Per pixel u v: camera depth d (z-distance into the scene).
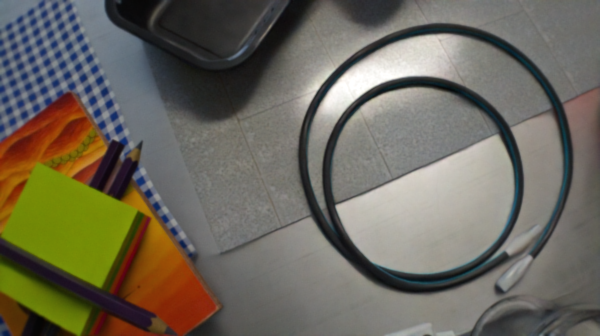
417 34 0.410
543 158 0.382
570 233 0.365
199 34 0.406
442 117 0.388
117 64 0.401
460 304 0.349
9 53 0.402
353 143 0.381
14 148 0.334
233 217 0.363
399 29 0.411
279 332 0.342
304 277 0.354
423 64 0.402
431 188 0.374
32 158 0.332
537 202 0.372
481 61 0.404
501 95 0.395
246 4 0.415
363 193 0.372
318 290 0.351
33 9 0.415
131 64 0.401
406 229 0.365
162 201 0.367
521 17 0.418
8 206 0.322
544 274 0.356
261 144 0.380
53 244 0.278
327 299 0.349
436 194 0.373
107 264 0.275
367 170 0.375
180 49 0.352
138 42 0.407
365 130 0.384
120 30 0.410
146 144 0.381
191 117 0.385
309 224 0.365
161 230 0.320
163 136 0.383
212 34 0.406
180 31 0.406
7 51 0.403
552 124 0.391
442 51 0.406
